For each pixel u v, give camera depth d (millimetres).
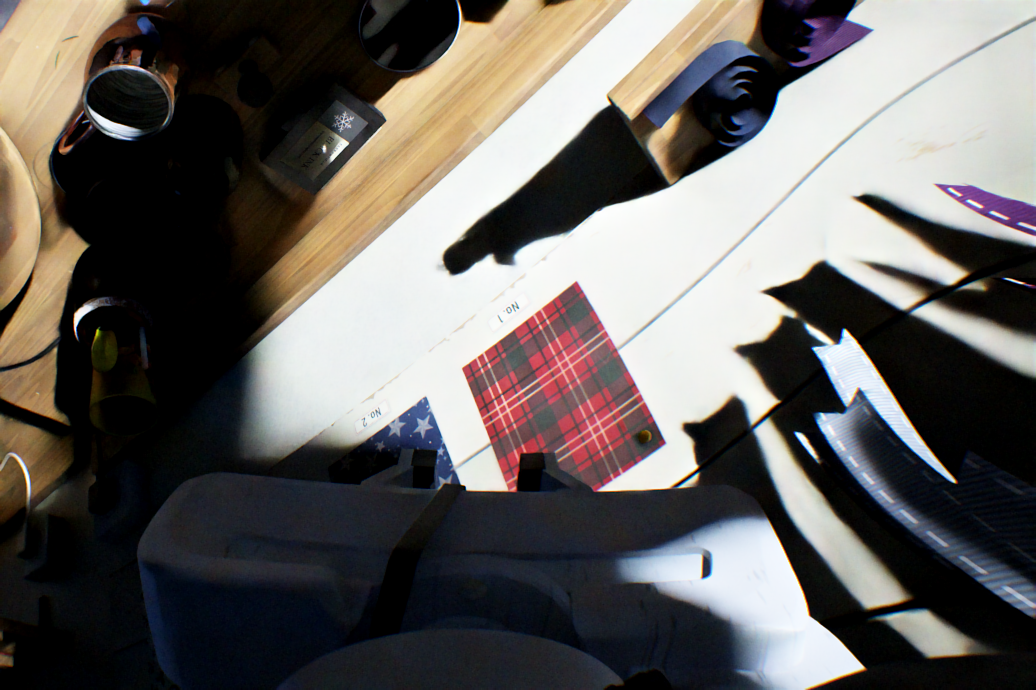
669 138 404
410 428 531
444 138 661
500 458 454
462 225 619
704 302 379
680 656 124
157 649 175
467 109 652
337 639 150
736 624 120
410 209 686
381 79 658
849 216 311
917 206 285
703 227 401
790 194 355
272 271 790
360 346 653
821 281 313
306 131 666
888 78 320
